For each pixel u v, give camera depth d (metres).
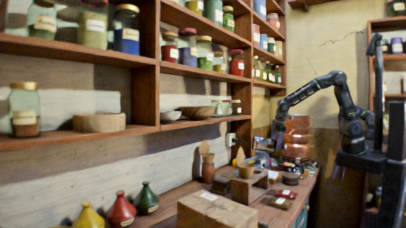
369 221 1.666
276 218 0.797
